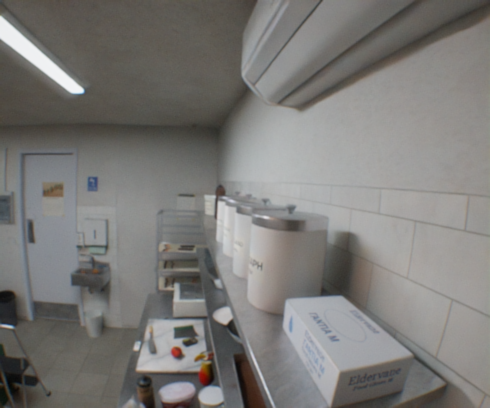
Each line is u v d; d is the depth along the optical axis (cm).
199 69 144.6
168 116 264.9
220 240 119.7
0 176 278.6
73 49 109.5
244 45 82.0
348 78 60.1
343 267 62.4
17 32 77.8
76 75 143.5
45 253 307.3
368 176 54.1
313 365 34.4
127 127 305.4
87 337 293.1
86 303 316.7
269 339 44.9
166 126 314.1
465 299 29.8
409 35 36.7
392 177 46.7
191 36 106.3
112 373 237.3
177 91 185.1
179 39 108.9
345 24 39.6
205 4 82.4
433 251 36.6
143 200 318.4
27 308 299.5
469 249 30.1
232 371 79.1
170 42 111.5
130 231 319.2
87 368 237.0
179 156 320.9
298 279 53.7
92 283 285.8
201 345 162.2
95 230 300.0
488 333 25.3
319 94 75.2
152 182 318.2
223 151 281.4
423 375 32.1
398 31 36.4
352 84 58.6
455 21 28.9
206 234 136.3
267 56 67.3
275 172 115.2
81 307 314.8
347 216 61.8
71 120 269.7
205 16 90.4
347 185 62.1
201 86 174.1
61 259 312.3
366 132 54.4
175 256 332.6
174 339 166.4
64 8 75.7
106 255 316.2
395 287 44.5
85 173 301.5
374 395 28.9
